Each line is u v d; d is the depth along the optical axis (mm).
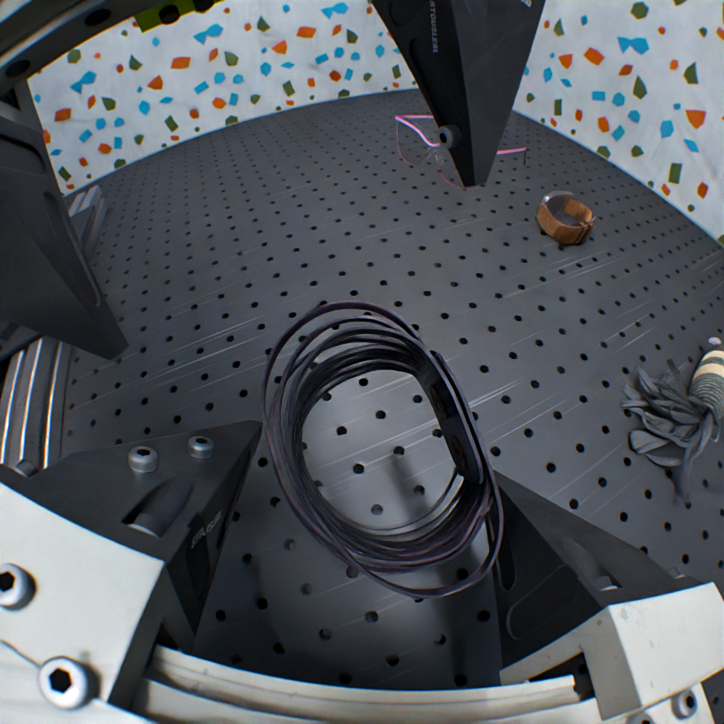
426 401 210
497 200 337
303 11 443
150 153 543
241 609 147
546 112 477
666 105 277
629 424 187
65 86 363
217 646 135
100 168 512
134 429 211
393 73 601
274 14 431
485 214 321
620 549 65
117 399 226
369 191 357
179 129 535
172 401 223
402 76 612
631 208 333
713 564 124
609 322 235
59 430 209
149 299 286
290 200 359
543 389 208
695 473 159
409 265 282
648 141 333
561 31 350
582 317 239
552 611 57
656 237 299
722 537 131
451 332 239
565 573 58
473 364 223
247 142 494
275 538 169
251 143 488
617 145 385
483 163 76
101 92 408
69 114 404
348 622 143
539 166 389
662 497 156
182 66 444
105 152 495
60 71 338
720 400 154
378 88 620
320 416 210
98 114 435
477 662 125
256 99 553
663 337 222
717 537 132
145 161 525
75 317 58
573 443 185
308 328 250
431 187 356
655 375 204
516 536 79
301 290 273
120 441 210
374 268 282
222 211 362
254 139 499
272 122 548
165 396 225
